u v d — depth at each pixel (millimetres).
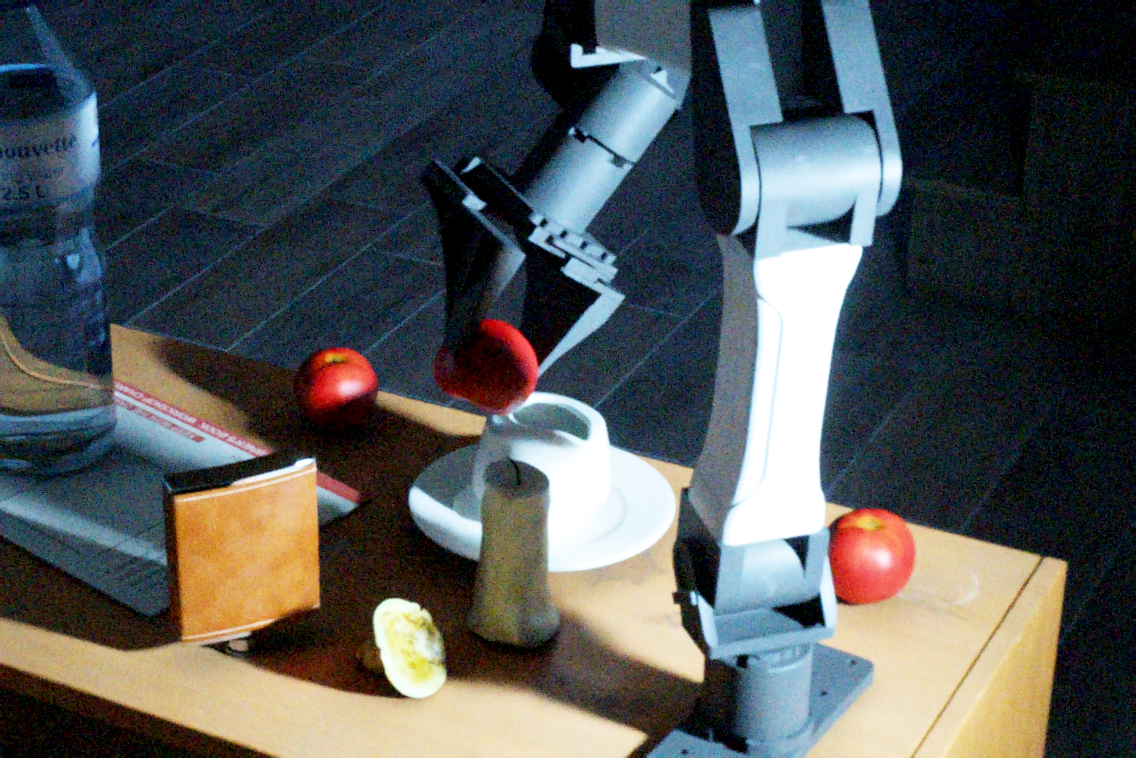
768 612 1527
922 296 4192
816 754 1532
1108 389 3893
